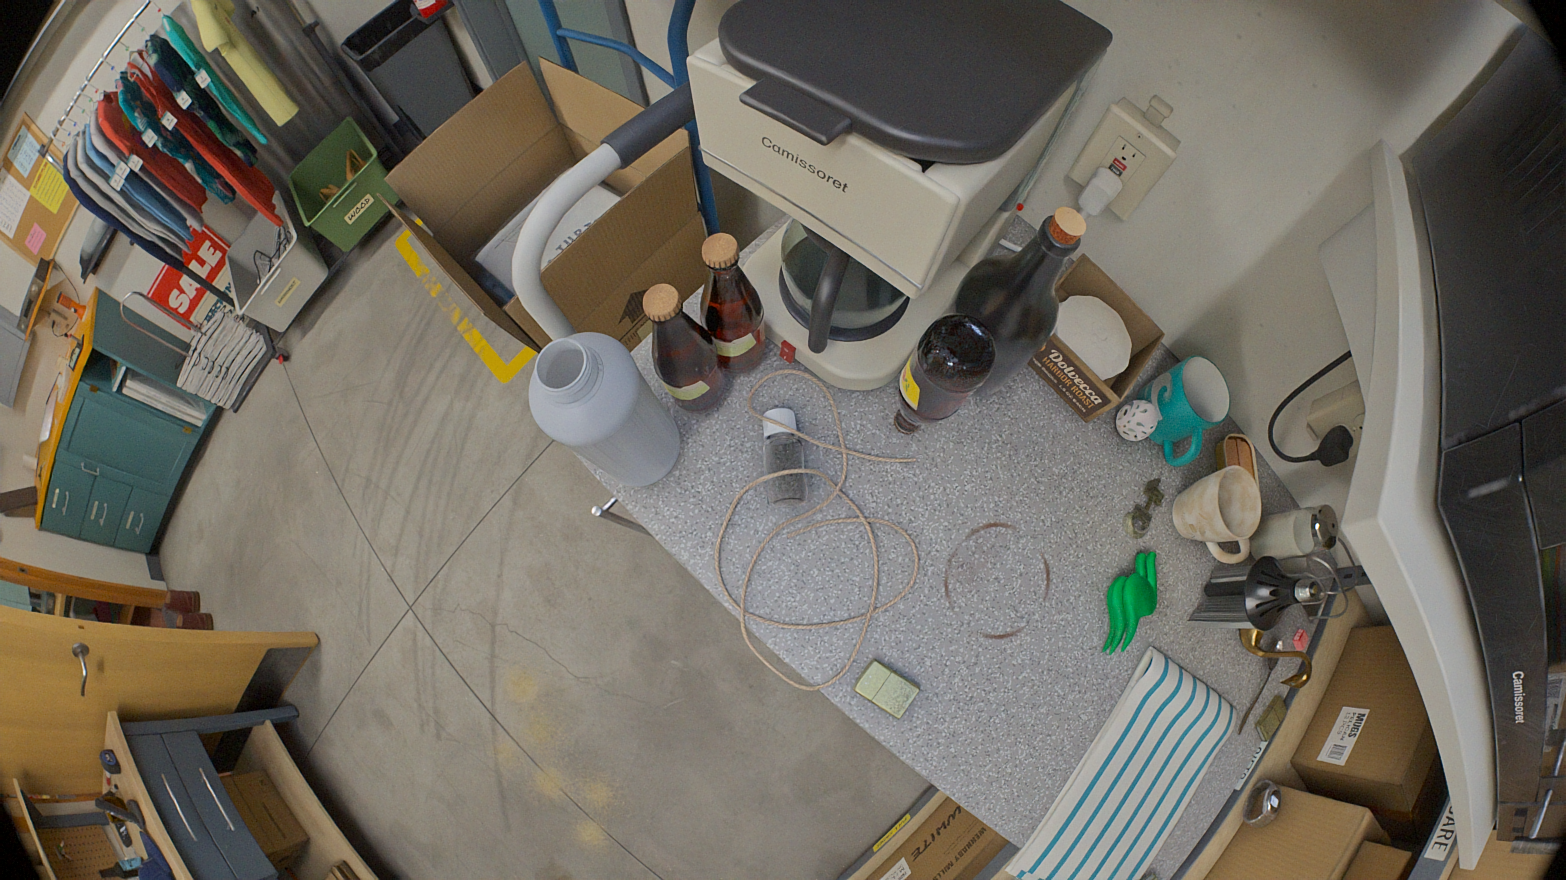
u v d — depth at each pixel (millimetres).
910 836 1137
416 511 1425
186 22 469
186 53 440
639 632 1363
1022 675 496
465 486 1448
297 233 1330
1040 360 550
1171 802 446
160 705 634
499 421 1498
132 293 773
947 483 544
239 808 763
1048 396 569
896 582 519
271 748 1023
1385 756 281
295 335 1580
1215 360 537
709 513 533
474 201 851
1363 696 382
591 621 1366
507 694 1305
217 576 1324
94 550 845
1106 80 388
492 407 1508
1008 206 456
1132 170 418
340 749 1213
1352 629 478
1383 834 229
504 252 893
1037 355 548
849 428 556
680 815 1239
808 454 549
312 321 1594
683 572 1404
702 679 1336
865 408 562
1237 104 296
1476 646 92
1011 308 418
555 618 1365
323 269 1462
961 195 247
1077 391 533
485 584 1380
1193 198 413
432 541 1405
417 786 1209
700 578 518
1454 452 92
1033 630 507
